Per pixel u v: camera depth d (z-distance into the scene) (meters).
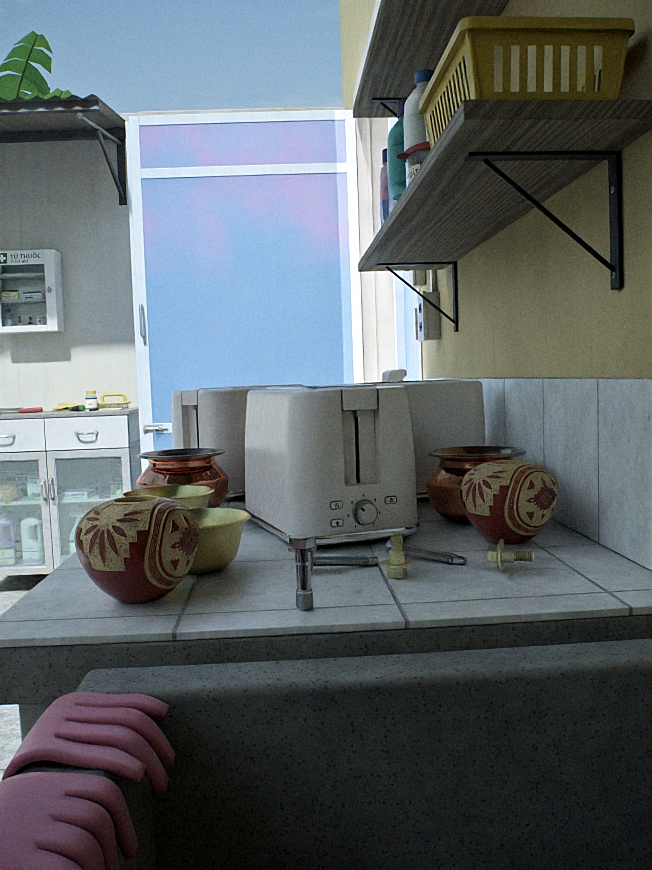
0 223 4.118
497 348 1.399
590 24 0.761
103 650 0.666
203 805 0.599
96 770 0.469
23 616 0.725
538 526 0.935
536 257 1.163
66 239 4.143
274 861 0.605
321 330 3.678
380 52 1.417
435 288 1.913
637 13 0.796
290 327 3.671
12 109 3.251
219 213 3.619
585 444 0.973
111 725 0.512
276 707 0.596
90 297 4.173
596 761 0.613
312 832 0.605
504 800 0.612
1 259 3.995
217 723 0.594
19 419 3.766
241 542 1.029
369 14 2.988
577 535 0.996
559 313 1.077
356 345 3.685
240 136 3.596
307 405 0.947
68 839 0.384
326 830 0.605
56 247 4.143
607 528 0.913
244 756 0.597
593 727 0.611
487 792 0.610
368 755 0.603
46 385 4.195
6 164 4.096
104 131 3.682
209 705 0.593
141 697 0.566
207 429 1.373
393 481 0.982
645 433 0.806
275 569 0.877
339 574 0.845
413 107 1.340
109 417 3.770
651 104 0.746
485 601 0.725
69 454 3.773
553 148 0.841
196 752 0.595
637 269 0.832
